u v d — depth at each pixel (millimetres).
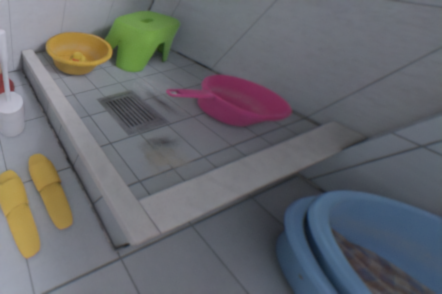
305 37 464
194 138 463
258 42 544
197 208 326
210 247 366
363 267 296
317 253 285
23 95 740
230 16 591
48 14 720
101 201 387
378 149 356
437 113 344
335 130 430
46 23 745
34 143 568
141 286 331
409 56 356
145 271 345
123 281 337
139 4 818
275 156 390
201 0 655
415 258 296
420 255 292
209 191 346
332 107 449
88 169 407
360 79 408
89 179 421
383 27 373
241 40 578
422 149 318
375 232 315
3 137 591
